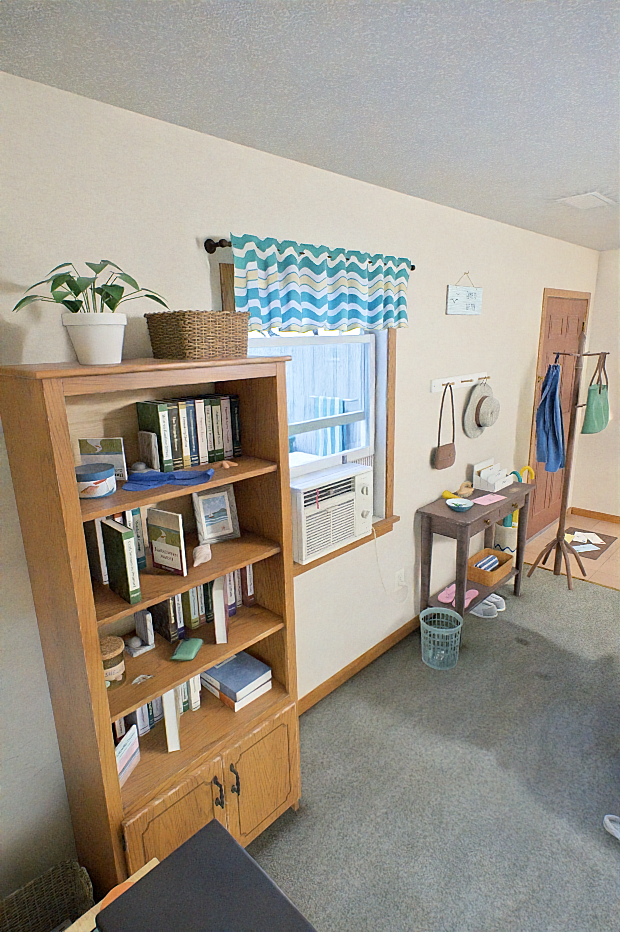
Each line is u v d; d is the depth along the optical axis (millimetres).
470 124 1633
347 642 2676
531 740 2282
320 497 2253
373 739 2307
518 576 3472
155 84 1326
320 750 2253
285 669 1796
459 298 2896
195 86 1340
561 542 3645
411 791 2043
